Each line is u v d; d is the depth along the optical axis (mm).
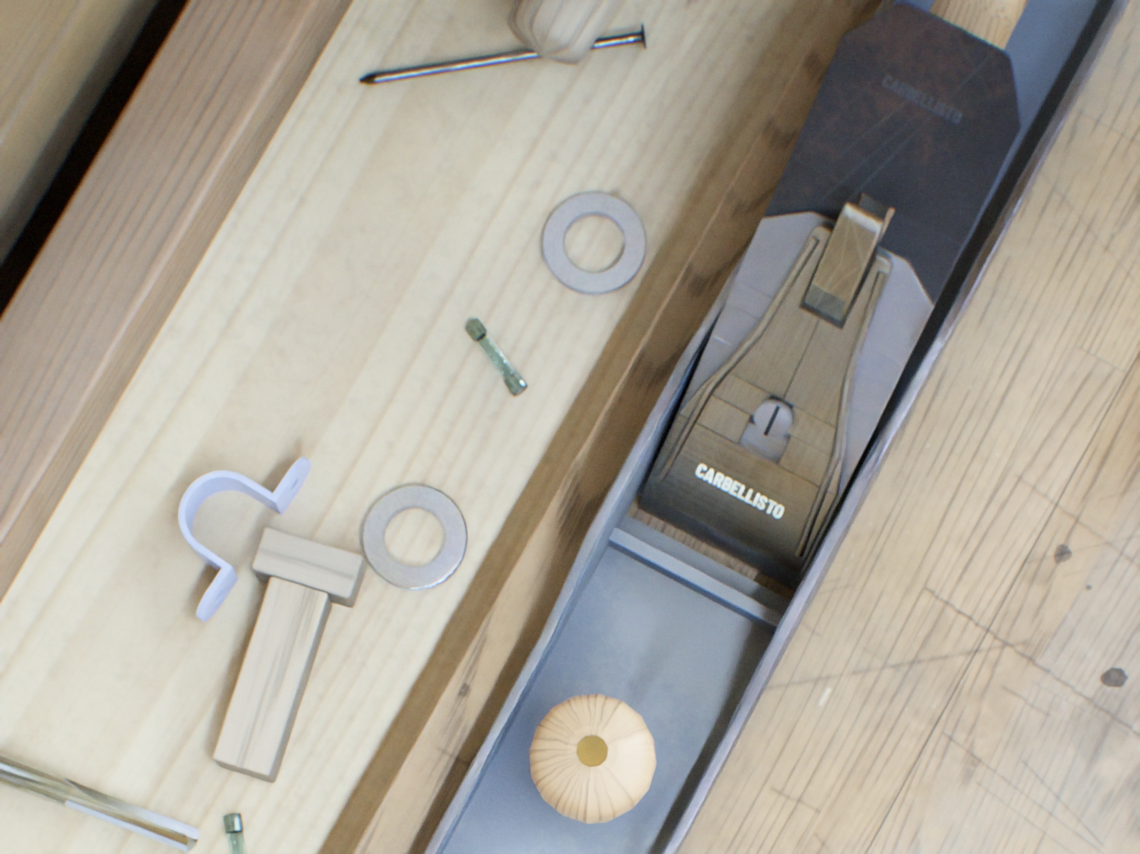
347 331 1074
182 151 1042
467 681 1020
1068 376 1032
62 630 1061
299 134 1082
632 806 964
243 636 1061
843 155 931
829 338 957
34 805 1054
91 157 1104
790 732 1018
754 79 1084
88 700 1058
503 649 1021
